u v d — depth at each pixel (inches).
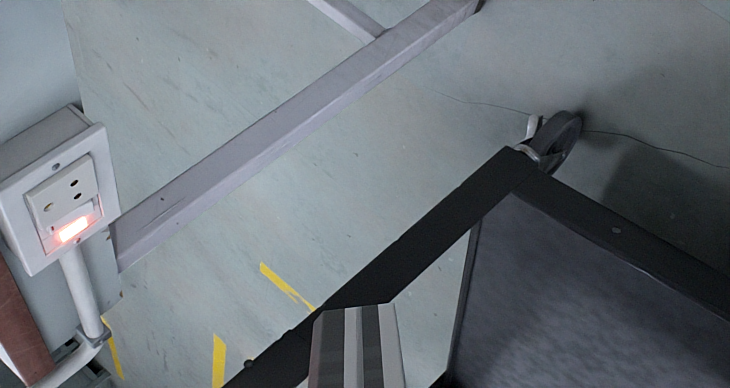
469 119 54.17
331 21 57.45
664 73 41.60
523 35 46.33
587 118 47.08
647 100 43.40
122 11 78.46
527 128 50.98
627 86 43.70
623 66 43.04
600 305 43.85
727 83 39.55
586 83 45.47
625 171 47.72
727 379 40.72
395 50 42.98
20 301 28.54
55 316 32.59
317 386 5.21
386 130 61.43
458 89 53.00
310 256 85.38
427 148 59.39
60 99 23.05
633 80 43.18
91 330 33.86
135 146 99.41
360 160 66.64
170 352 158.37
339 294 38.08
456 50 50.80
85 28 86.93
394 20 52.91
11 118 22.06
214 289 114.44
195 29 71.16
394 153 62.67
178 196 36.83
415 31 43.85
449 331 75.19
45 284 30.09
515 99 50.05
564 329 47.60
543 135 45.02
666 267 39.09
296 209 80.48
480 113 53.05
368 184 68.20
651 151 45.44
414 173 62.58
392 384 5.12
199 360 146.74
